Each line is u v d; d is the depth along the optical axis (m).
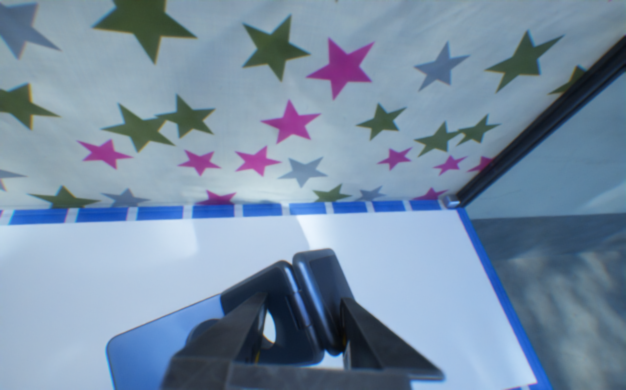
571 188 0.991
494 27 0.269
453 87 0.320
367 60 0.277
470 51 0.286
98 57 0.237
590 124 0.711
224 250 0.399
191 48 0.243
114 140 0.309
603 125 0.722
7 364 0.293
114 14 0.214
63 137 0.296
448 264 0.459
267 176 0.399
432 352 0.382
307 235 0.437
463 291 0.439
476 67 0.303
